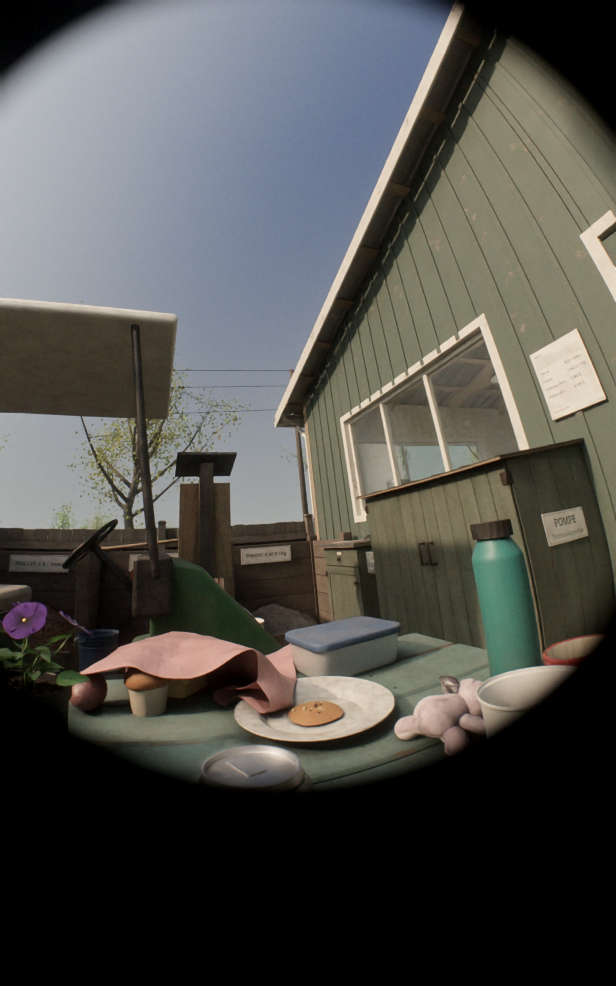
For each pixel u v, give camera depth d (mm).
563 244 1742
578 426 1636
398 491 2047
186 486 2379
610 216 1478
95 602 3132
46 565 3332
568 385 1682
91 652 2251
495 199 2182
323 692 500
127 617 3381
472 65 2304
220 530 2328
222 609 1177
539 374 1845
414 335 2916
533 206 1914
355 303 3916
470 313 2375
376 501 2249
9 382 1723
